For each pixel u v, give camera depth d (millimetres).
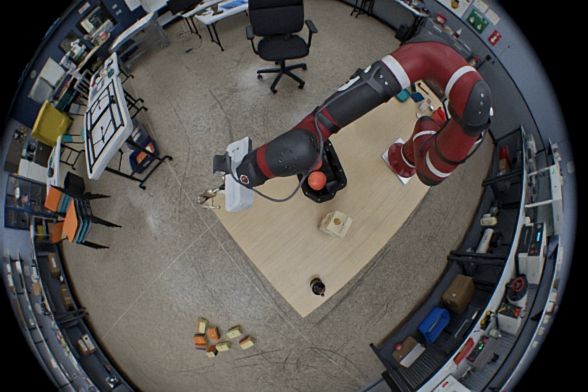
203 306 1488
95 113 983
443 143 304
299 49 1263
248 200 454
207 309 1484
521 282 382
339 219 595
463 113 189
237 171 397
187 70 1871
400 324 1416
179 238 1577
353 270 792
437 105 917
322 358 1395
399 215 821
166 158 1690
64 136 1020
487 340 429
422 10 1087
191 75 1850
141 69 1967
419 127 516
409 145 691
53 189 719
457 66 149
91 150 877
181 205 1619
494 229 1379
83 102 2037
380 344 1392
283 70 1642
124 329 1413
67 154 1833
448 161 327
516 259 568
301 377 1360
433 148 369
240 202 436
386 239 807
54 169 976
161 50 2016
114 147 925
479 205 1557
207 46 1940
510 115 992
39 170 1157
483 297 961
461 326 676
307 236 818
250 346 1428
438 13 865
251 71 1819
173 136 1723
